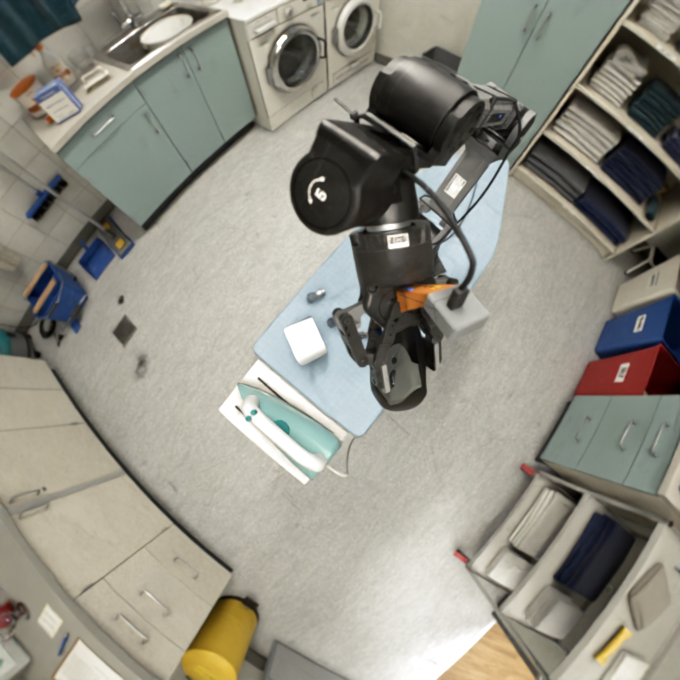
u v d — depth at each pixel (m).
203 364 1.551
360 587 1.347
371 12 1.422
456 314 0.201
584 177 1.463
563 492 1.290
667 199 1.175
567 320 1.592
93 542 0.821
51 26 0.533
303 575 1.360
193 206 1.715
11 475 0.727
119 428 1.486
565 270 1.647
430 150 0.188
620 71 0.785
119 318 1.595
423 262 0.246
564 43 0.822
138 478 1.439
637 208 1.220
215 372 1.545
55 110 0.754
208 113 1.386
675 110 0.741
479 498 1.430
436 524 1.409
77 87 0.863
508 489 1.434
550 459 1.259
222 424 1.500
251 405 0.561
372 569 1.367
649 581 0.520
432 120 0.167
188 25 0.932
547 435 1.481
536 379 1.535
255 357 1.558
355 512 1.426
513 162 1.633
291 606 1.322
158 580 0.902
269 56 1.269
